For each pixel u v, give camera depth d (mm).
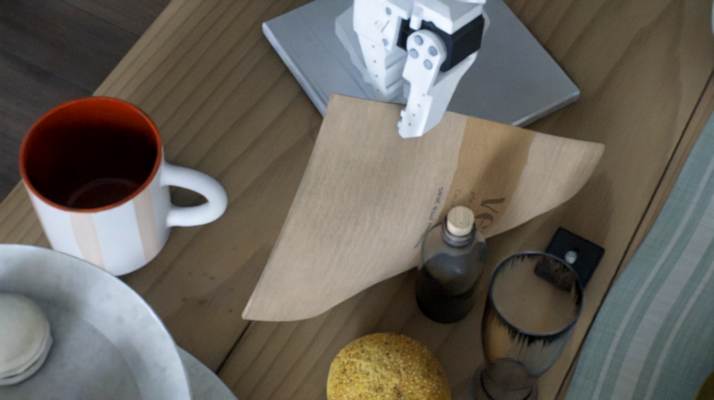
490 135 722
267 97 845
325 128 656
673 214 801
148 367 557
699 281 774
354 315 754
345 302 759
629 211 803
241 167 812
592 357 742
